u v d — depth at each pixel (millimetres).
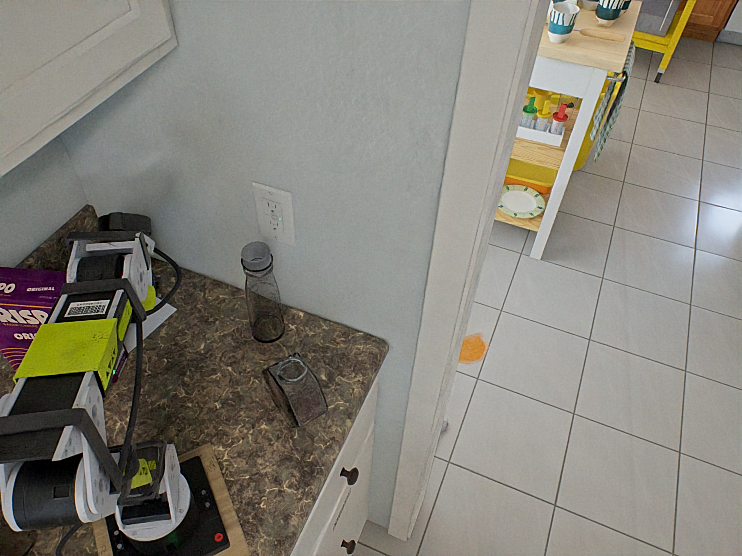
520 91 695
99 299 617
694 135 3117
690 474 1892
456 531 1754
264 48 749
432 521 1770
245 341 1071
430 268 887
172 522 762
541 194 2528
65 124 660
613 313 2315
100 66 654
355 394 1006
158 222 1115
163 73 847
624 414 2025
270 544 843
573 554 1722
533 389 2079
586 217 2678
